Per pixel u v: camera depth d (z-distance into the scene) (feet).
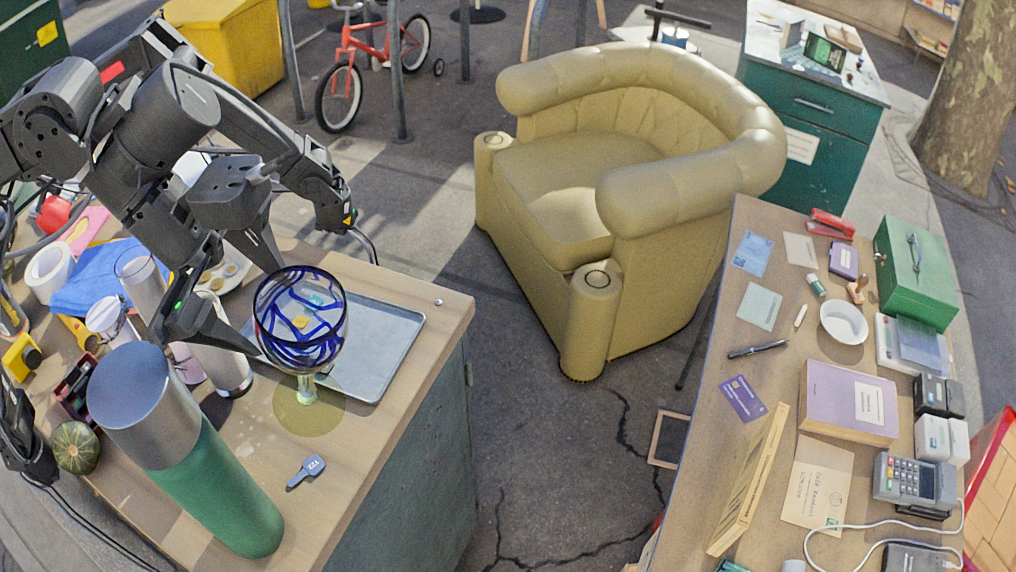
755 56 5.593
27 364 2.017
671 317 5.858
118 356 1.129
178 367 2.093
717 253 5.433
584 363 5.472
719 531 2.230
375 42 11.850
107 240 2.653
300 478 1.894
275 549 1.703
